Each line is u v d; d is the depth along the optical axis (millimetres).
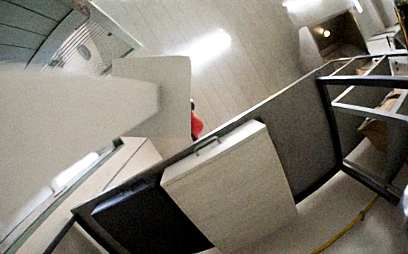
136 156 2028
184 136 675
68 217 722
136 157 2014
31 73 79
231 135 607
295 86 628
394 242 206
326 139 687
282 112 650
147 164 2190
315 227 597
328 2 2262
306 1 2228
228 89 2624
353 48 1806
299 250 544
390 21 1865
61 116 120
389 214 323
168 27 2381
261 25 2408
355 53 1722
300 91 633
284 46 2489
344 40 1959
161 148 2788
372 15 2172
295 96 637
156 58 607
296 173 716
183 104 648
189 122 664
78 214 737
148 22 2346
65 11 538
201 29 2408
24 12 332
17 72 65
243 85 2616
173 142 2773
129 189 668
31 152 82
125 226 622
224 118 2718
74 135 140
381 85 287
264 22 2396
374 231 334
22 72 69
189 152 671
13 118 65
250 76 2589
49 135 104
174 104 647
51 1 413
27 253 329
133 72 614
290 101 641
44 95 96
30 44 513
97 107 187
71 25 656
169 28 2386
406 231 86
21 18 341
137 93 347
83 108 156
